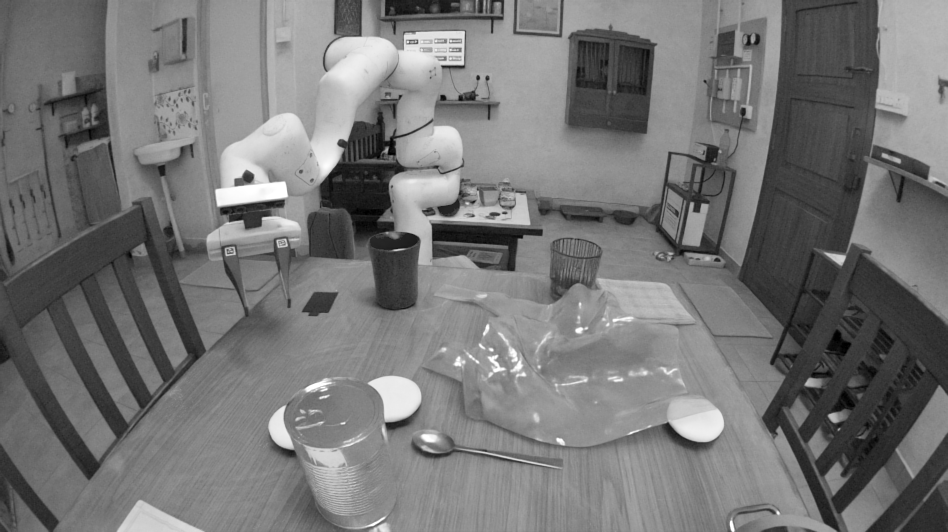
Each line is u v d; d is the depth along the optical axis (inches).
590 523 12.09
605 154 143.87
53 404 14.46
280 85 85.28
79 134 90.43
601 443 15.48
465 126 145.40
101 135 101.05
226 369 18.40
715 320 80.48
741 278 99.19
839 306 21.54
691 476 13.56
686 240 113.33
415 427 16.17
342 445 9.90
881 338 42.91
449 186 38.45
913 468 31.59
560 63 131.52
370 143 139.91
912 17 27.98
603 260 108.98
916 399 12.64
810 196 68.89
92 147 84.42
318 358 19.94
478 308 25.21
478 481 13.81
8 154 60.43
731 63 97.52
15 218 68.16
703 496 12.63
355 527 11.52
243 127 92.98
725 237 109.81
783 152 78.95
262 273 94.62
